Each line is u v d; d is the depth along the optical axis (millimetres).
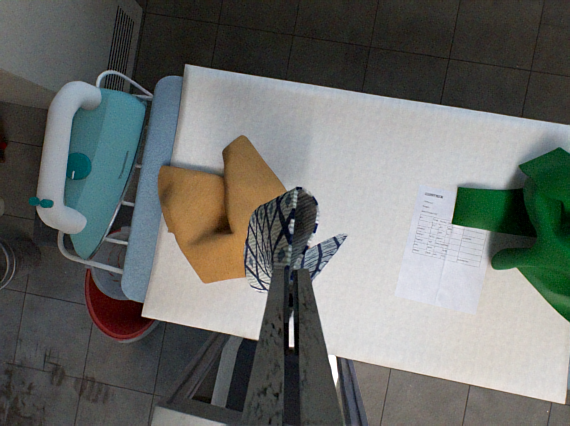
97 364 1546
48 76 1065
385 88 1459
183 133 615
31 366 1565
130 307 1456
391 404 1467
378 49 1459
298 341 147
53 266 1555
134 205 627
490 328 586
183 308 611
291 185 605
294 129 603
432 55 1446
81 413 1552
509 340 584
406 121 586
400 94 1455
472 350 585
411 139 590
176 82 617
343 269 601
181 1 1510
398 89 1455
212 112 611
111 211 626
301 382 118
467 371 580
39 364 1563
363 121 592
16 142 1561
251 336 600
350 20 1465
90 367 1548
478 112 574
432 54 1446
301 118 601
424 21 1447
